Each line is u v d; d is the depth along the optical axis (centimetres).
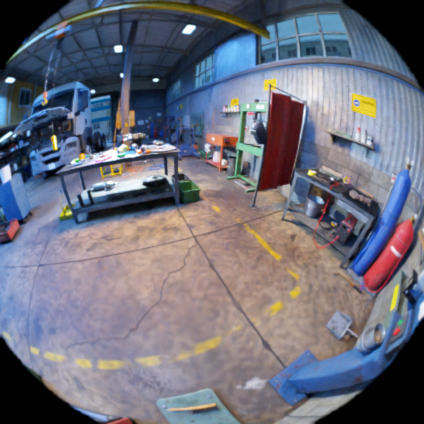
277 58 197.6
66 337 48.5
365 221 97.3
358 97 98.1
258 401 29.0
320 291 106.0
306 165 227.2
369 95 79.2
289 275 129.1
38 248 116.1
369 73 56.2
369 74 57.4
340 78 108.3
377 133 93.6
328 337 61.8
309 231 190.5
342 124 143.5
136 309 94.9
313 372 29.1
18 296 44.4
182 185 270.0
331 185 130.6
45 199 231.6
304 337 70.2
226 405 29.5
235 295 114.1
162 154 193.0
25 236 122.5
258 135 177.7
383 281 74.1
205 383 47.7
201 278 129.3
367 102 88.1
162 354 65.7
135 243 161.4
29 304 49.1
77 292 91.4
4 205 98.7
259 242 173.3
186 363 61.6
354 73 81.0
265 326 86.5
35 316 43.9
